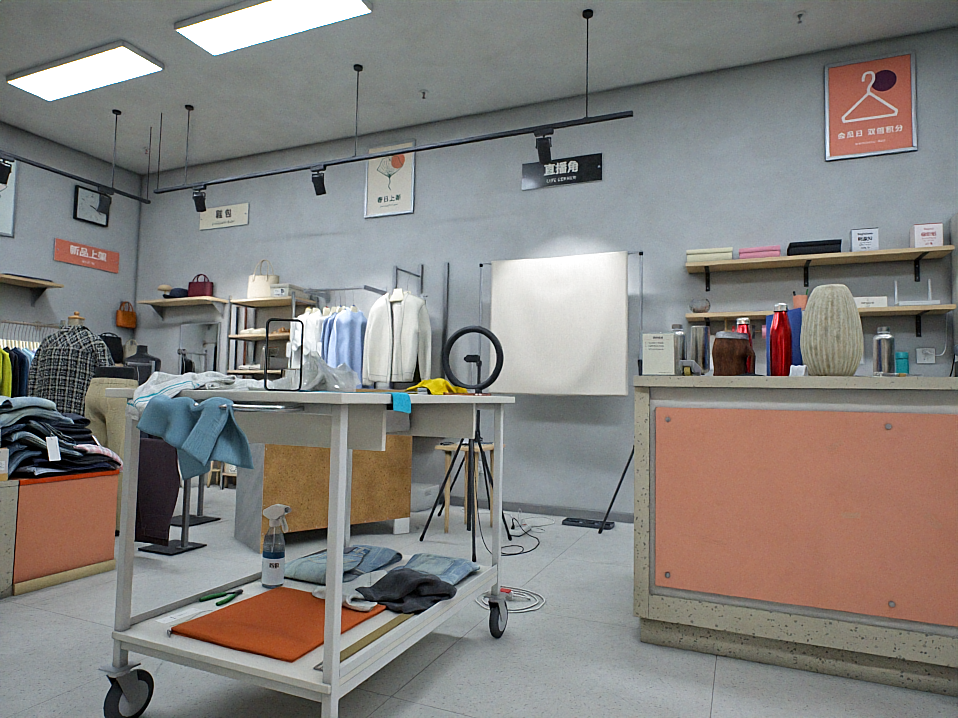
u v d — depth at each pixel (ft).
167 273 19.357
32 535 8.016
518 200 14.712
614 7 11.045
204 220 18.799
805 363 6.478
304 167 13.557
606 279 12.708
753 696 5.512
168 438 4.208
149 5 11.254
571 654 6.339
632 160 13.672
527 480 14.175
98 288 18.743
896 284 11.359
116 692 4.734
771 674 5.965
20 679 5.557
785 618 6.082
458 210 15.346
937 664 5.575
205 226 18.766
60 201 17.710
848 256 11.262
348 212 16.696
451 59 12.856
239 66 13.299
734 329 12.121
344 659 4.336
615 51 12.440
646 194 13.499
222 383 4.892
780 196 12.417
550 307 13.148
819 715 5.199
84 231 18.352
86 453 8.938
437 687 5.563
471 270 15.095
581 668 6.014
